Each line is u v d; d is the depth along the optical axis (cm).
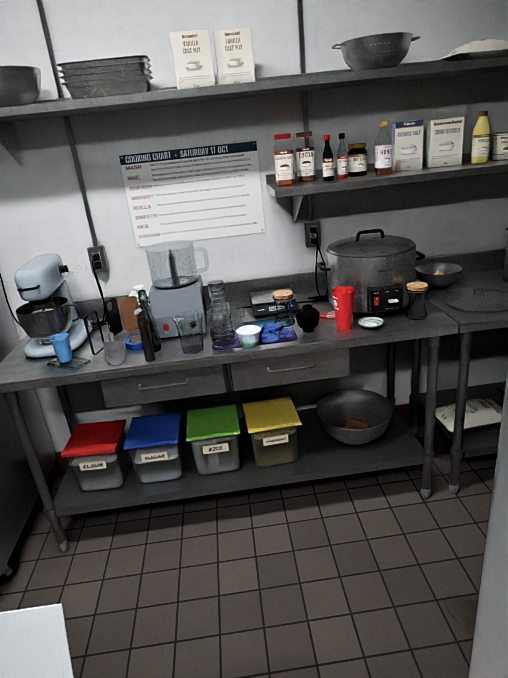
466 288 217.5
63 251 219.0
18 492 211.1
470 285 220.7
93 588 194.6
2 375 179.8
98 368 177.2
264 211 220.9
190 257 225.8
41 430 243.5
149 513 231.1
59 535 209.1
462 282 225.6
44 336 188.0
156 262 225.2
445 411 230.4
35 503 245.6
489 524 12.9
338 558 196.4
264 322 203.0
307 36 195.2
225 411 218.8
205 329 195.9
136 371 177.1
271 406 218.9
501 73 207.7
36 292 182.6
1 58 187.9
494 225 234.2
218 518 223.6
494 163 197.1
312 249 230.0
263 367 183.6
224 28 191.3
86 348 196.2
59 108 167.6
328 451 221.4
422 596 177.2
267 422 207.2
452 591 177.8
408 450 216.4
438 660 155.8
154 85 196.7
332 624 170.7
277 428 204.9
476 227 233.7
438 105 210.3
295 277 230.3
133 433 209.5
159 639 171.8
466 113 212.7
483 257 235.6
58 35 186.8
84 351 193.5
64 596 192.4
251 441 233.3
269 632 170.3
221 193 215.5
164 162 208.1
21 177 205.3
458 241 235.6
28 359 191.5
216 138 206.8
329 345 180.7
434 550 195.4
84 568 204.4
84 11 184.6
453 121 197.8
